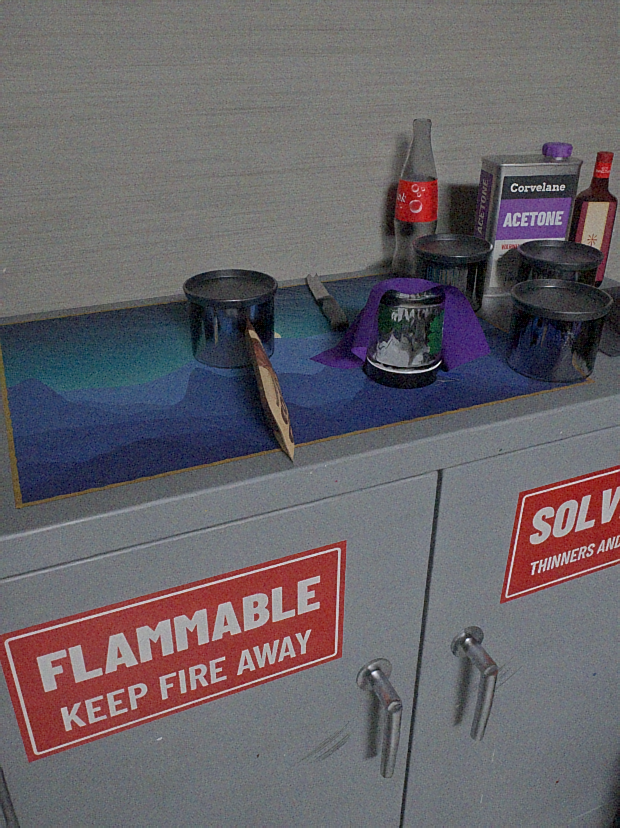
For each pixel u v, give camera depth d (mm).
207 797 742
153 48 829
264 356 661
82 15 788
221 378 740
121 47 816
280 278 1023
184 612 617
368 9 906
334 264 1048
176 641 628
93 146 850
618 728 1050
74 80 812
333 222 1017
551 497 746
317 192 988
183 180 909
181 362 773
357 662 741
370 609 712
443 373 731
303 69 907
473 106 1023
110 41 809
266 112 912
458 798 953
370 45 927
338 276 1035
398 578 708
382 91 960
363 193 1016
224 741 713
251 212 963
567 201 913
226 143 910
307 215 997
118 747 658
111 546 555
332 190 995
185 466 595
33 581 543
